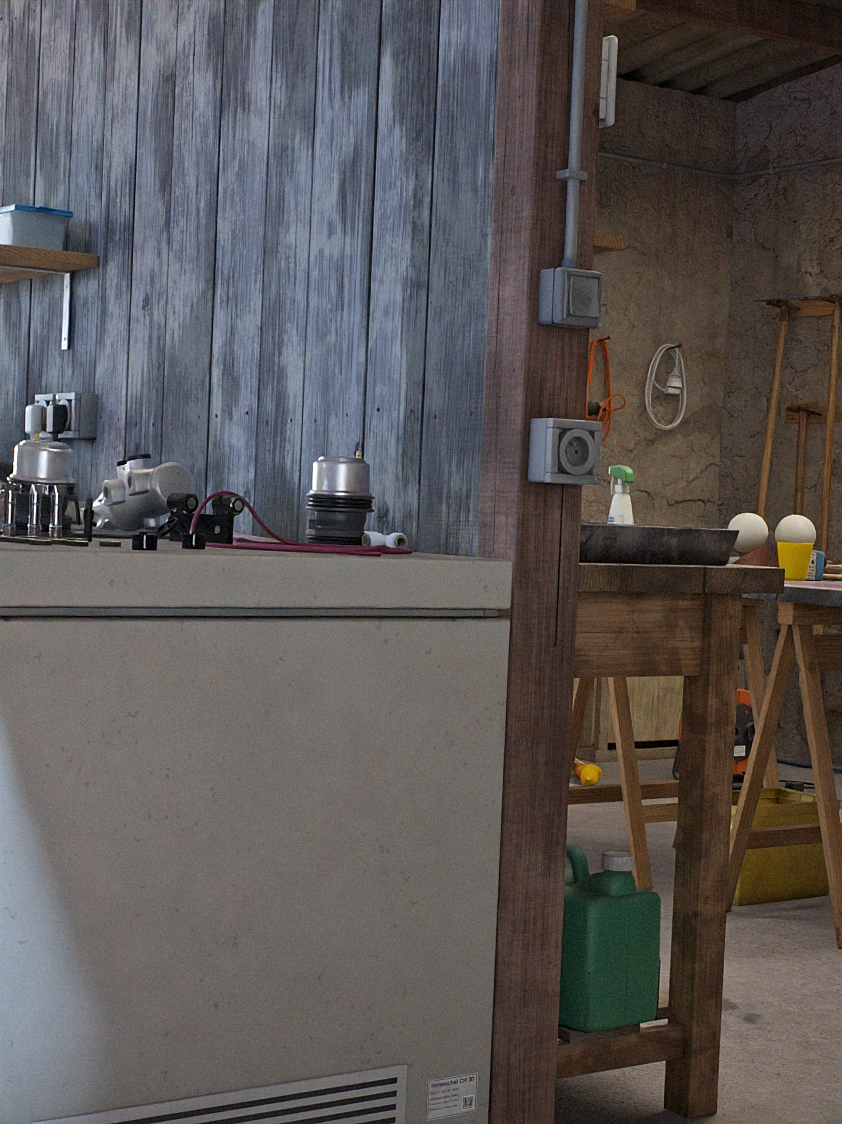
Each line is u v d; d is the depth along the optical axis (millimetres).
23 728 2012
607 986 2813
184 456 3275
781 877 4627
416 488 2697
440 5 2674
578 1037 2829
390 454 2753
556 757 2549
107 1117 2086
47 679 2024
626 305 7423
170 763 2112
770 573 2909
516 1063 2536
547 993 2560
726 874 2957
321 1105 2242
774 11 6502
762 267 7586
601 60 2535
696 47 7181
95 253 3587
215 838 2148
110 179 3536
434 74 2679
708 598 2922
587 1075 3145
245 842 2170
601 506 7404
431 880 2320
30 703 2015
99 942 2074
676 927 2968
